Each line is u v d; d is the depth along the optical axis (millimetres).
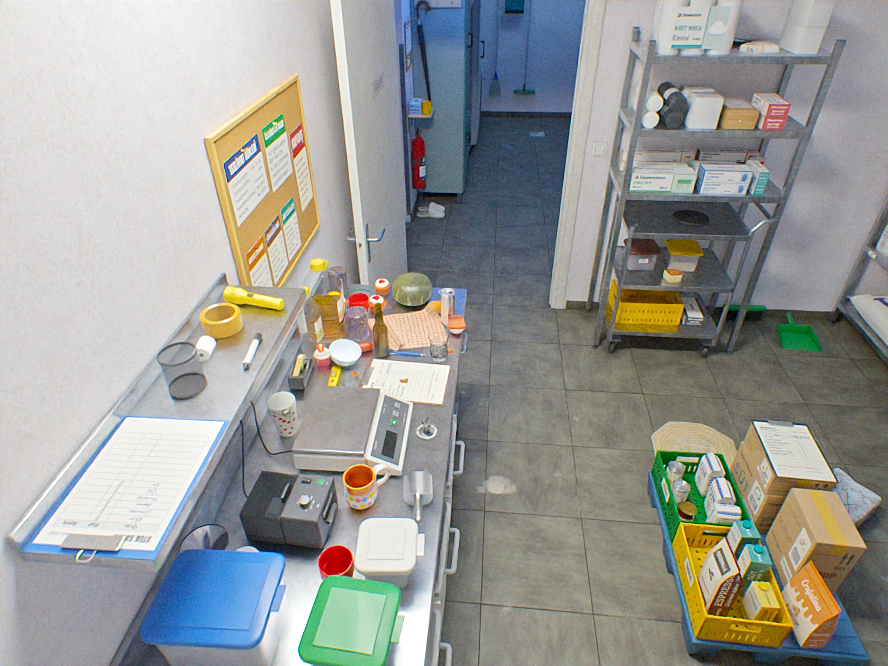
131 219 1214
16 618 966
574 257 3846
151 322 1302
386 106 3018
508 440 3052
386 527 1459
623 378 3455
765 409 3226
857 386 3376
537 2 7290
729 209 3381
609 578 2408
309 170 2301
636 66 3138
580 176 3512
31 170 950
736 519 2310
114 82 1142
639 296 3781
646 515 2660
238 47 1669
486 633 2227
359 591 1289
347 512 1623
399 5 4274
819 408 3228
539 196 5760
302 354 2221
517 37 7541
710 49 2694
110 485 1057
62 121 1012
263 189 1850
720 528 2286
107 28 1116
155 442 1143
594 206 3625
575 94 3294
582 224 3703
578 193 3576
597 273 3899
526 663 2137
